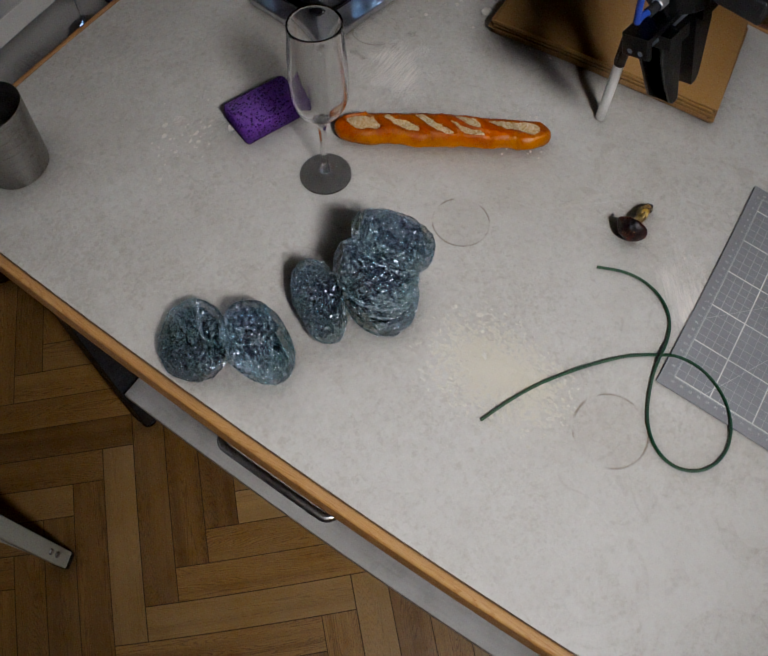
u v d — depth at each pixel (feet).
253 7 3.176
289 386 2.358
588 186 2.714
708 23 2.100
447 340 2.429
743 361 2.376
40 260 2.581
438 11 3.155
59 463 5.132
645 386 2.349
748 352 2.391
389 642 4.590
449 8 3.164
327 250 2.589
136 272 2.554
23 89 2.975
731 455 2.237
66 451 5.173
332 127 2.846
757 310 2.464
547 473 2.223
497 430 2.287
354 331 2.446
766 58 3.055
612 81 2.665
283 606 4.697
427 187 2.711
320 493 2.202
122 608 4.678
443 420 2.304
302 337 2.437
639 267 2.554
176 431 4.531
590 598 2.050
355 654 4.557
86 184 2.734
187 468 5.122
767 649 1.961
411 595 4.082
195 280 2.537
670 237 2.611
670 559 2.095
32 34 4.595
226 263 2.568
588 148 2.798
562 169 2.750
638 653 1.974
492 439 2.274
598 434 2.277
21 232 2.638
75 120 2.885
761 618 2.004
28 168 2.674
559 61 3.015
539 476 2.219
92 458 5.151
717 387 2.324
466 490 2.202
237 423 2.302
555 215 2.654
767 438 2.251
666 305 2.471
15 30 3.259
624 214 2.657
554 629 2.012
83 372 5.456
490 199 2.686
